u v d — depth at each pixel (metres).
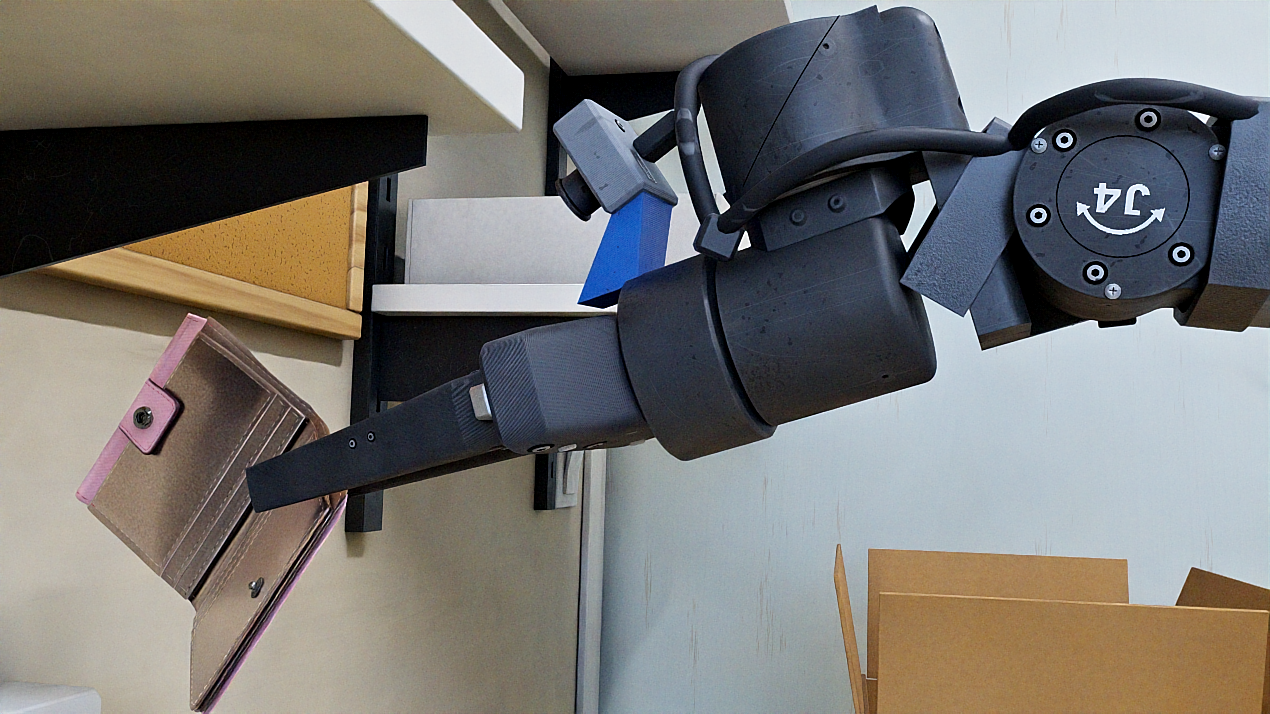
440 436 0.374
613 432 0.363
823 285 0.343
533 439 0.348
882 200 0.348
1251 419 1.312
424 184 0.950
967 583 1.101
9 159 0.366
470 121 0.343
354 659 0.840
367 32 0.273
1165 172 0.316
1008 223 0.335
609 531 1.488
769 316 0.348
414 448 0.381
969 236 0.336
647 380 0.358
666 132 0.390
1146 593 1.325
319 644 0.790
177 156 0.353
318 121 0.344
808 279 0.345
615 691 1.469
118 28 0.275
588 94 1.275
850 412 1.424
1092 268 0.318
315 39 0.278
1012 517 1.367
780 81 0.350
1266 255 0.304
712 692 1.438
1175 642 0.734
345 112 0.338
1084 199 0.321
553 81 1.270
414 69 0.298
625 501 1.486
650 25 1.125
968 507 1.381
